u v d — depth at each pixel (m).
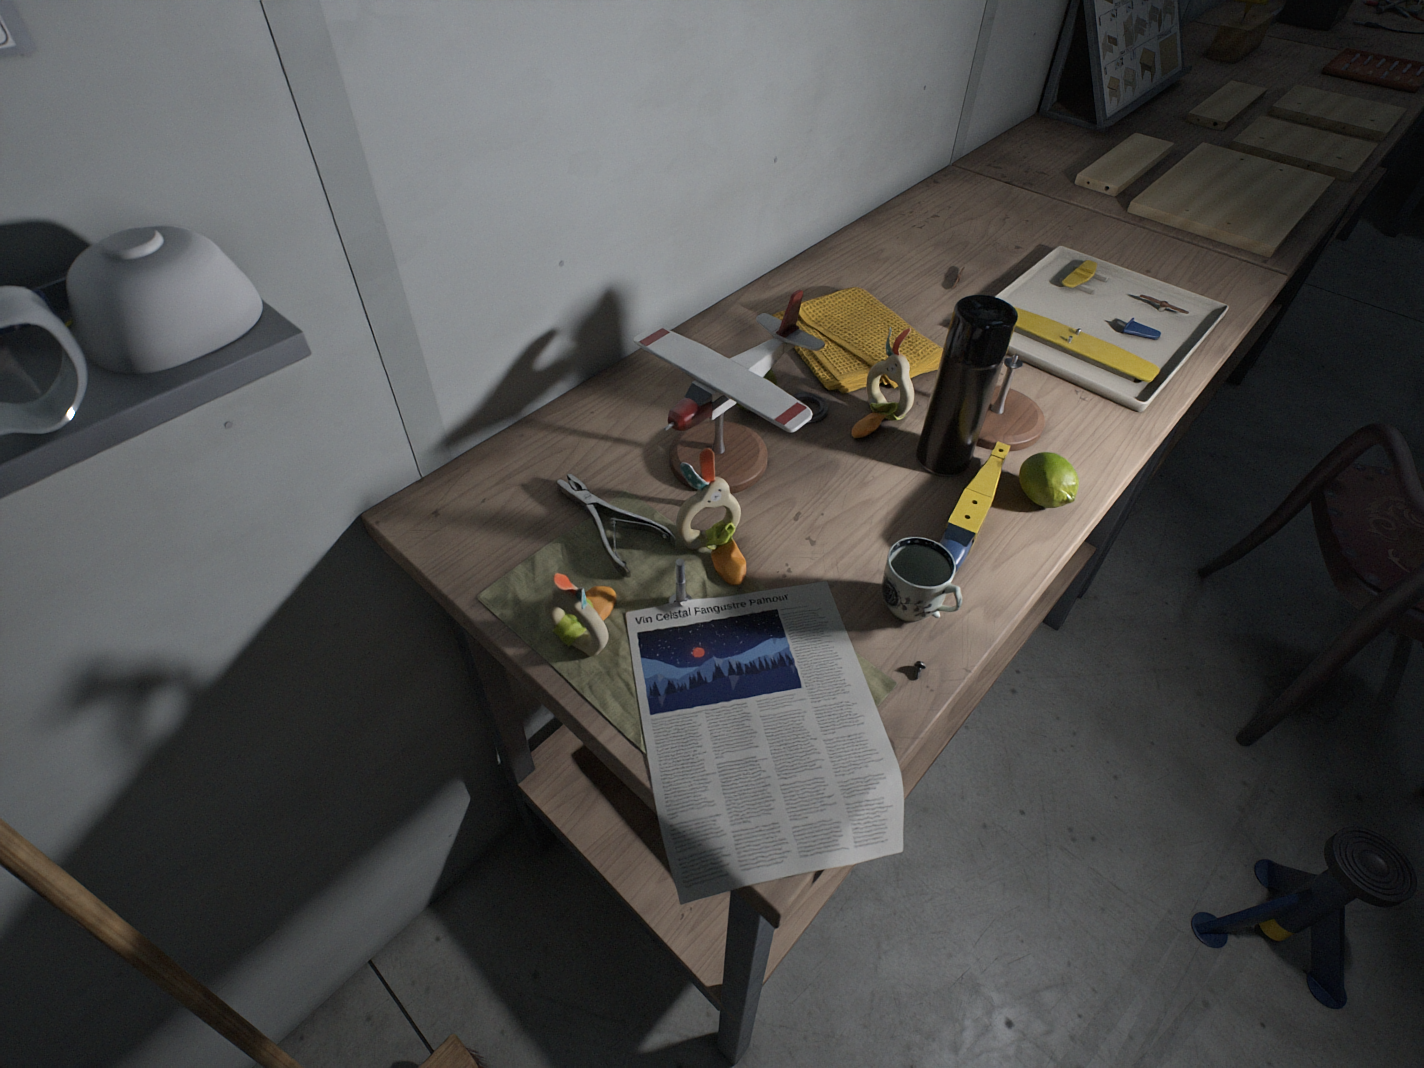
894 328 1.105
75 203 0.564
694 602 0.792
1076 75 1.786
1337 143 1.558
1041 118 1.698
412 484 0.921
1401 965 1.379
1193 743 1.669
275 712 0.942
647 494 0.910
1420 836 1.534
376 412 0.840
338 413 0.806
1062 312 1.167
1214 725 1.697
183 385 0.518
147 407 0.508
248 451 0.754
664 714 0.714
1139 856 1.508
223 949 1.083
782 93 1.072
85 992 0.936
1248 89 1.766
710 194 1.064
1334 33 2.110
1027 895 1.459
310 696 0.971
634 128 0.911
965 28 1.337
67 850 0.822
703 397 0.843
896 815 0.669
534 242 0.884
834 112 1.180
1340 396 2.482
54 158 0.544
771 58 1.022
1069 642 1.845
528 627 0.780
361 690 1.034
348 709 1.033
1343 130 1.639
